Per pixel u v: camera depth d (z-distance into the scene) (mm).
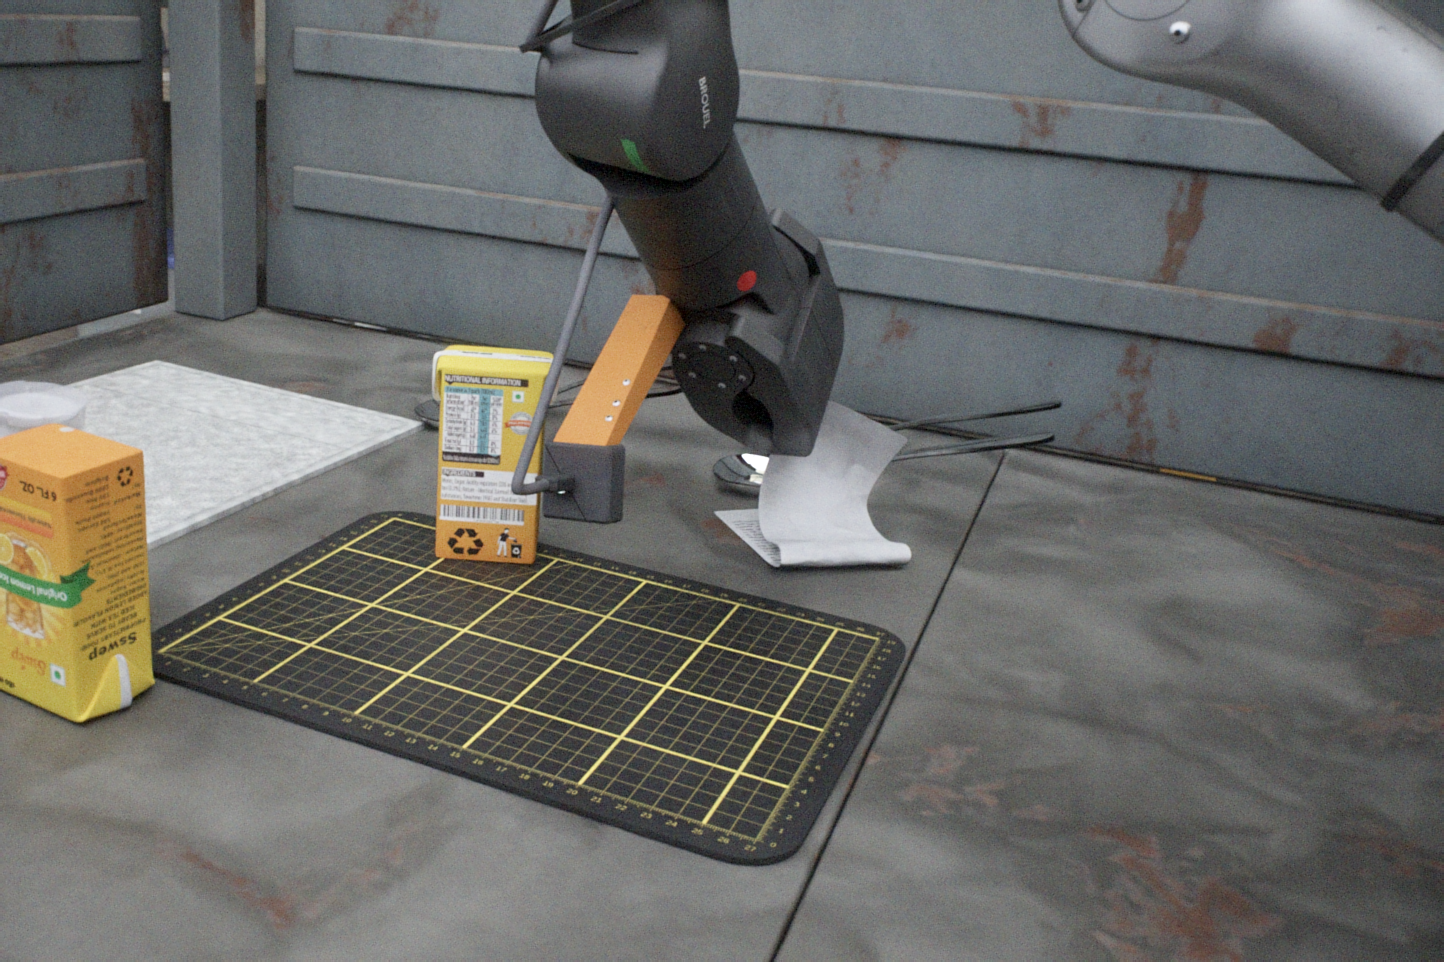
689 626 659
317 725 550
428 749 538
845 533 791
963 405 985
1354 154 409
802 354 708
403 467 851
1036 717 605
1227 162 872
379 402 975
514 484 602
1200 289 903
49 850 466
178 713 556
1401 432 880
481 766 529
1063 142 907
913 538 799
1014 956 450
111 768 516
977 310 963
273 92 1137
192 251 1150
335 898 453
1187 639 694
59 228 1055
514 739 550
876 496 863
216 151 1113
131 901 444
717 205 626
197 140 1118
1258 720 618
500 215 1082
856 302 995
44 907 439
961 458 950
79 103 1049
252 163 1154
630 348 669
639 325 678
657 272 666
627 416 649
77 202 1060
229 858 469
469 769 527
